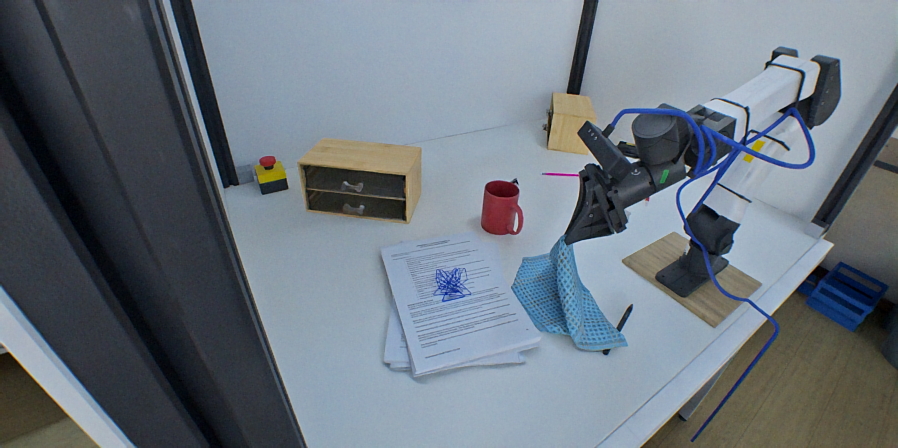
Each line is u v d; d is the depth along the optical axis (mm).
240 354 103
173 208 76
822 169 939
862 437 1411
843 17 831
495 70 1316
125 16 58
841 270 2159
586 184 550
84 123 68
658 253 825
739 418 1471
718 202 677
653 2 1204
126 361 85
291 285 694
